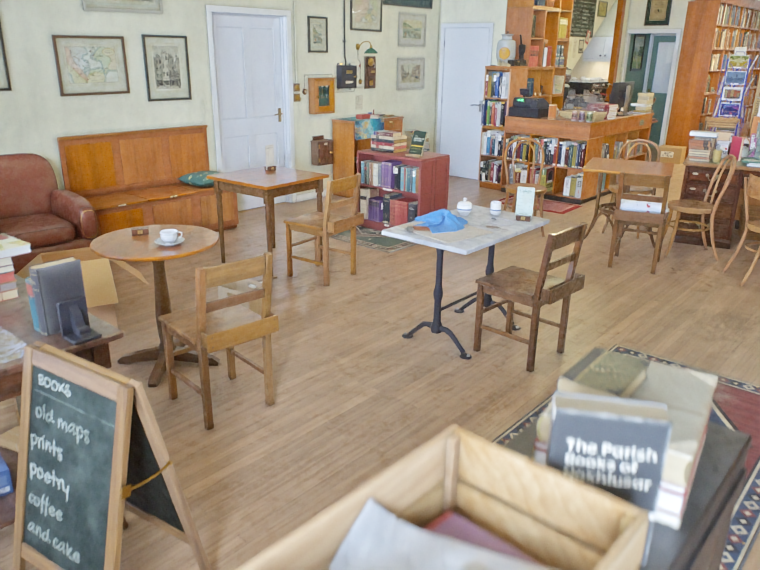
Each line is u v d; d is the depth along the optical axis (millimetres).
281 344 4061
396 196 6509
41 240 4777
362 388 3551
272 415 3277
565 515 800
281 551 679
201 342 2970
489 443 861
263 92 7183
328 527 729
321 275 5302
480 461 871
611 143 8221
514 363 3862
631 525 715
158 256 3260
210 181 6264
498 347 4066
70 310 2271
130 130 6036
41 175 5246
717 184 5870
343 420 3243
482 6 8564
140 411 1877
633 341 4180
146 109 6106
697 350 4068
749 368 3845
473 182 9120
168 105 6265
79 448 1936
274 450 2993
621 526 732
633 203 5437
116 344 4026
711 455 1104
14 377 2163
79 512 1957
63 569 2020
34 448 2060
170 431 3128
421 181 6113
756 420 3290
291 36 7178
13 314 2485
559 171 8037
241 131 7067
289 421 3227
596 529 775
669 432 796
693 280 5321
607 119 7896
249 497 2679
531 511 834
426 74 9093
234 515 2575
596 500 765
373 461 2925
